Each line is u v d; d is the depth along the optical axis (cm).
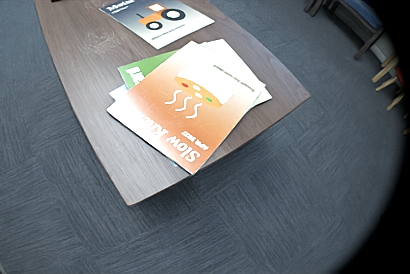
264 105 43.6
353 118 91.9
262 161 81.5
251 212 72.7
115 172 37.0
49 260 61.0
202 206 74.0
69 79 45.1
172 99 41.9
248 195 75.6
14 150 80.1
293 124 89.0
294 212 71.8
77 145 82.6
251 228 69.8
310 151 83.4
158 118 40.2
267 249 65.4
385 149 83.4
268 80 46.5
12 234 63.9
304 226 68.6
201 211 73.1
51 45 50.0
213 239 68.3
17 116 87.1
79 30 52.3
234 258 64.5
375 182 74.7
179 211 73.1
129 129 40.5
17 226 65.9
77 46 49.5
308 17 131.5
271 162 81.4
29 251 61.5
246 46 51.0
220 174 79.3
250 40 52.2
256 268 62.0
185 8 56.5
